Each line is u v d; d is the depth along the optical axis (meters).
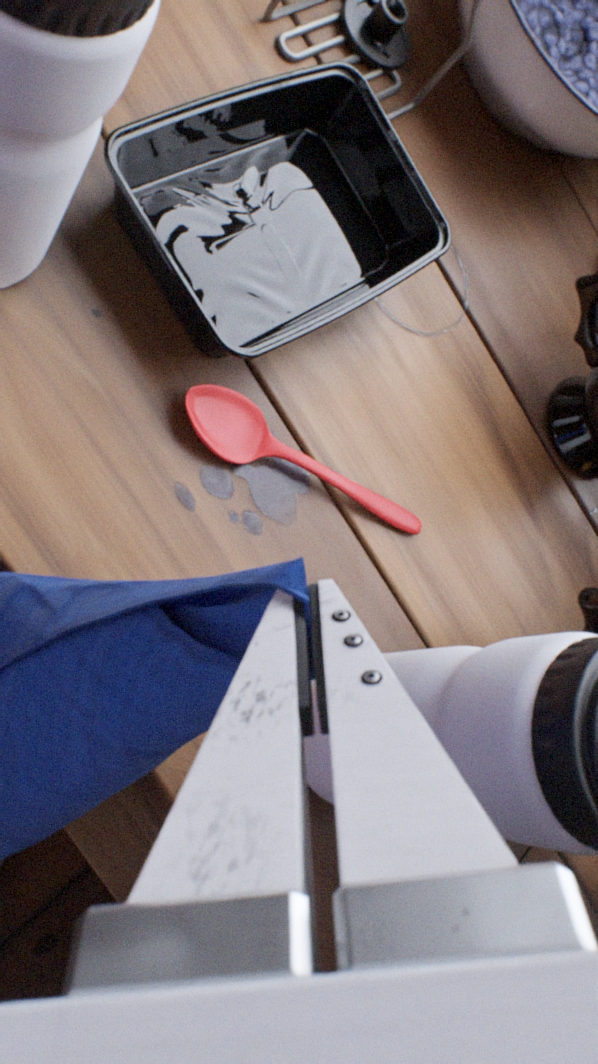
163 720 0.191
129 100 0.411
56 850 1.146
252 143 0.440
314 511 0.417
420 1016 0.069
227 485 0.395
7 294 0.359
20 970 1.094
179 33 0.435
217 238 0.414
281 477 0.411
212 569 0.382
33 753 0.245
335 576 0.416
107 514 0.362
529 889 0.091
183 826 0.109
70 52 0.224
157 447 0.381
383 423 0.452
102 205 0.391
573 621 0.496
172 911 0.094
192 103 0.382
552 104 0.490
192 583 0.186
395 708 0.123
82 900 1.149
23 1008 0.075
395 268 0.452
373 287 0.420
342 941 0.090
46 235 0.331
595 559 0.516
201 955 0.089
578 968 0.071
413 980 0.072
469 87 0.545
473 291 0.508
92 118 0.260
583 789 0.237
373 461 0.443
